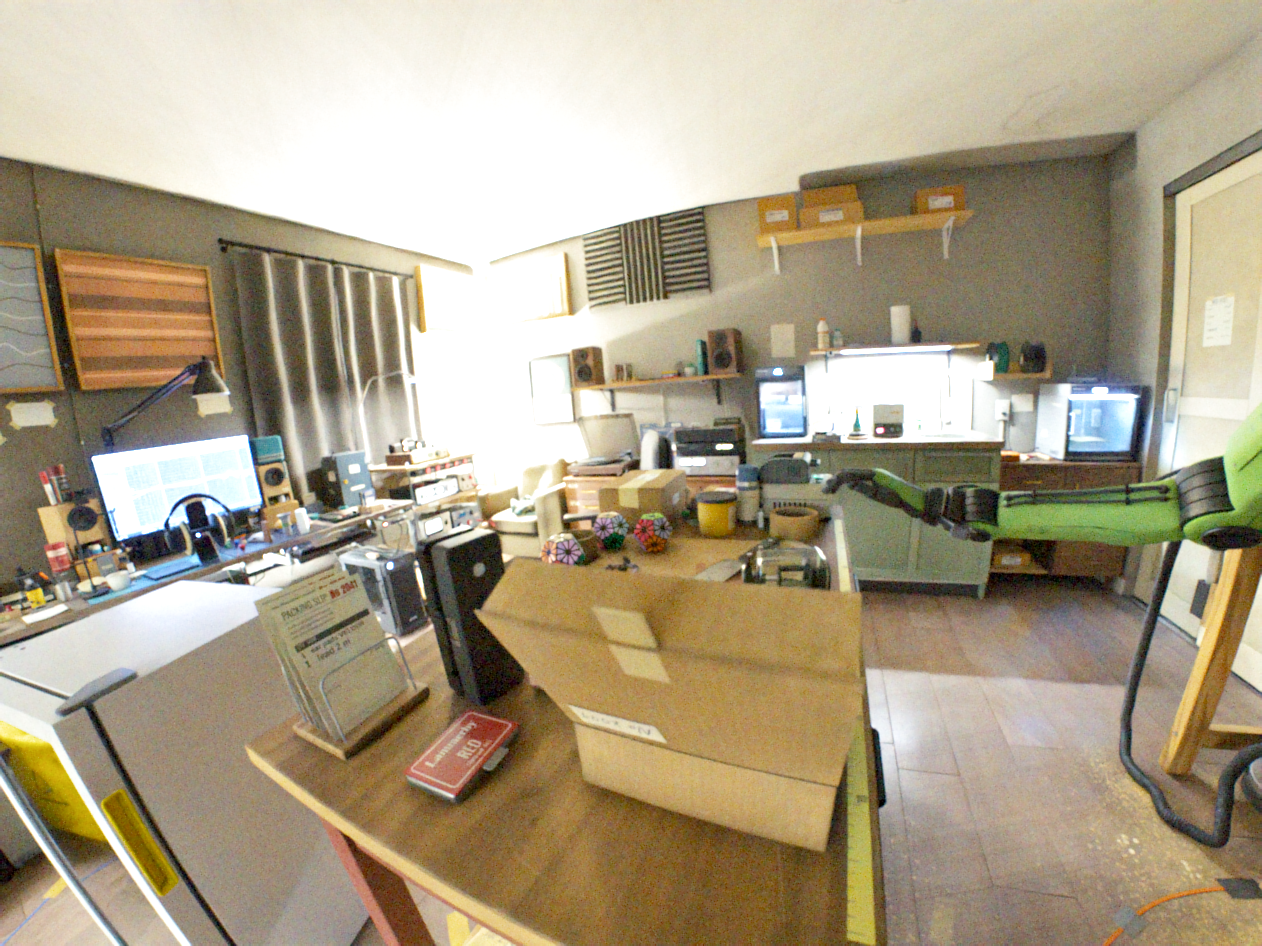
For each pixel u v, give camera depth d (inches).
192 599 31.33
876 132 69.21
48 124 39.49
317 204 78.26
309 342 88.03
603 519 36.82
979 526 22.37
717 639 7.40
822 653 6.58
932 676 61.61
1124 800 34.86
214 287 70.71
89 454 55.02
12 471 46.44
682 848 10.91
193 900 20.21
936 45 46.52
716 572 29.87
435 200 87.10
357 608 17.70
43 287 46.82
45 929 28.23
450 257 124.99
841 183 91.26
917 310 91.95
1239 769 27.62
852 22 44.04
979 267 84.01
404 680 18.64
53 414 50.59
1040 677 56.04
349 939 30.65
